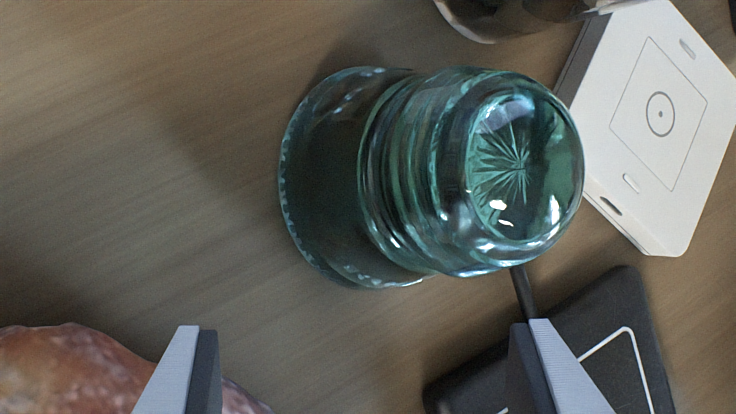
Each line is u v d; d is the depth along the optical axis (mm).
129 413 192
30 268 232
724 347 336
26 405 186
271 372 260
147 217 246
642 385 302
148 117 246
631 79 297
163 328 247
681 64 307
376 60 275
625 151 296
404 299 278
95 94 240
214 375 93
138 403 84
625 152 296
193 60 251
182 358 91
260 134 260
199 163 252
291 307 263
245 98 258
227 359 255
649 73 301
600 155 291
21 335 203
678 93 306
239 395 216
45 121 234
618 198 294
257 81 259
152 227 246
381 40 276
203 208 252
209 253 253
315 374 266
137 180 245
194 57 252
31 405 186
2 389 188
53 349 200
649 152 300
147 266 246
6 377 192
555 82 303
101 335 211
